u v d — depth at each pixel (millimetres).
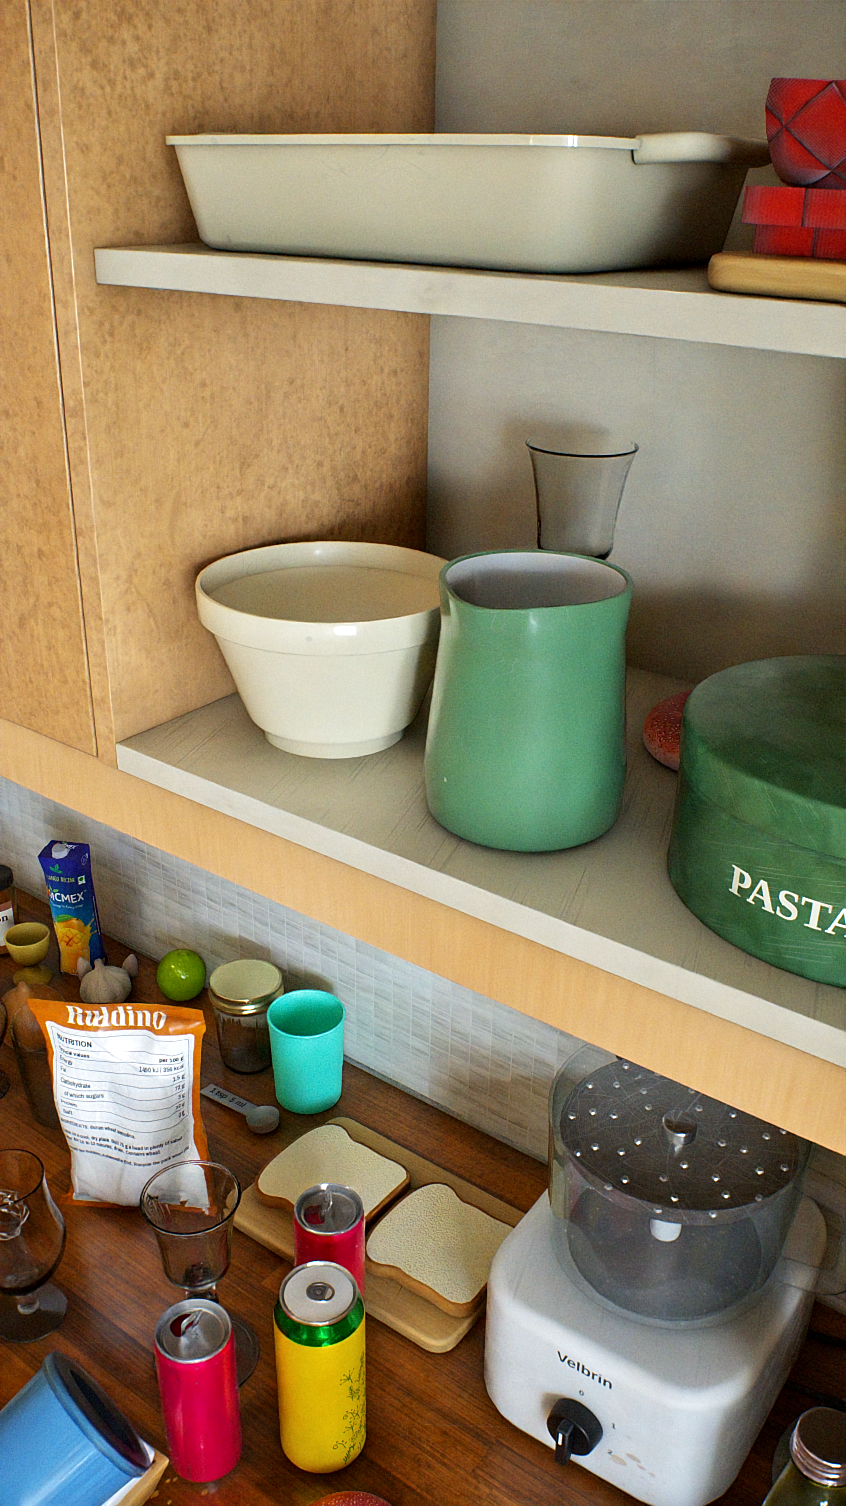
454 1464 870
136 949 1439
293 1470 862
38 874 1522
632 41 744
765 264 454
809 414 759
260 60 705
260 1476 857
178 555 763
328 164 561
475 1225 1041
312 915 709
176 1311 833
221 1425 828
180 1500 839
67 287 651
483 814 640
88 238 647
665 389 810
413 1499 845
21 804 1490
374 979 1206
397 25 788
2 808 1520
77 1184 1073
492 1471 865
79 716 776
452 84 826
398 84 804
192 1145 1061
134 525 728
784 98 451
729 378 782
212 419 755
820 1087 540
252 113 712
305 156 567
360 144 546
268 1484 852
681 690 860
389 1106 1212
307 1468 853
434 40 820
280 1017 1212
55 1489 743
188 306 715
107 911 1454
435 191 534
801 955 551
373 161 546
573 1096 872
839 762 549
